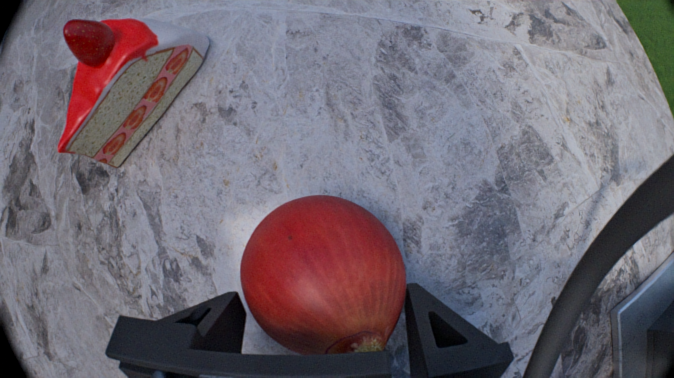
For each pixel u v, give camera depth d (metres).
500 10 0.211
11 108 0.202
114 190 0.190
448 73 0.202
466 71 0.202
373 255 0.121
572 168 0.193
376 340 0.109
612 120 0.199
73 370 0.167
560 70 0.204
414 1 0.210
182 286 0.181
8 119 0.200
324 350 0.112
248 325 0.178
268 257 0.119
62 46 0.210
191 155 0.193
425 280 0.183
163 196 0.189
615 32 0.213
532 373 0.055
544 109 0.199
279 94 0.199
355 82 0.200
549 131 0.197
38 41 0.214
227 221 0.187
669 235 0.185
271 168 0.192
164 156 0.193
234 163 0.193
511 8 0.212
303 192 0.190
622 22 0.216
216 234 0.186
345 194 0.190
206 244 0.185
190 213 0.188
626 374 0.157
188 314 0.107
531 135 0.196
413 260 0.185
